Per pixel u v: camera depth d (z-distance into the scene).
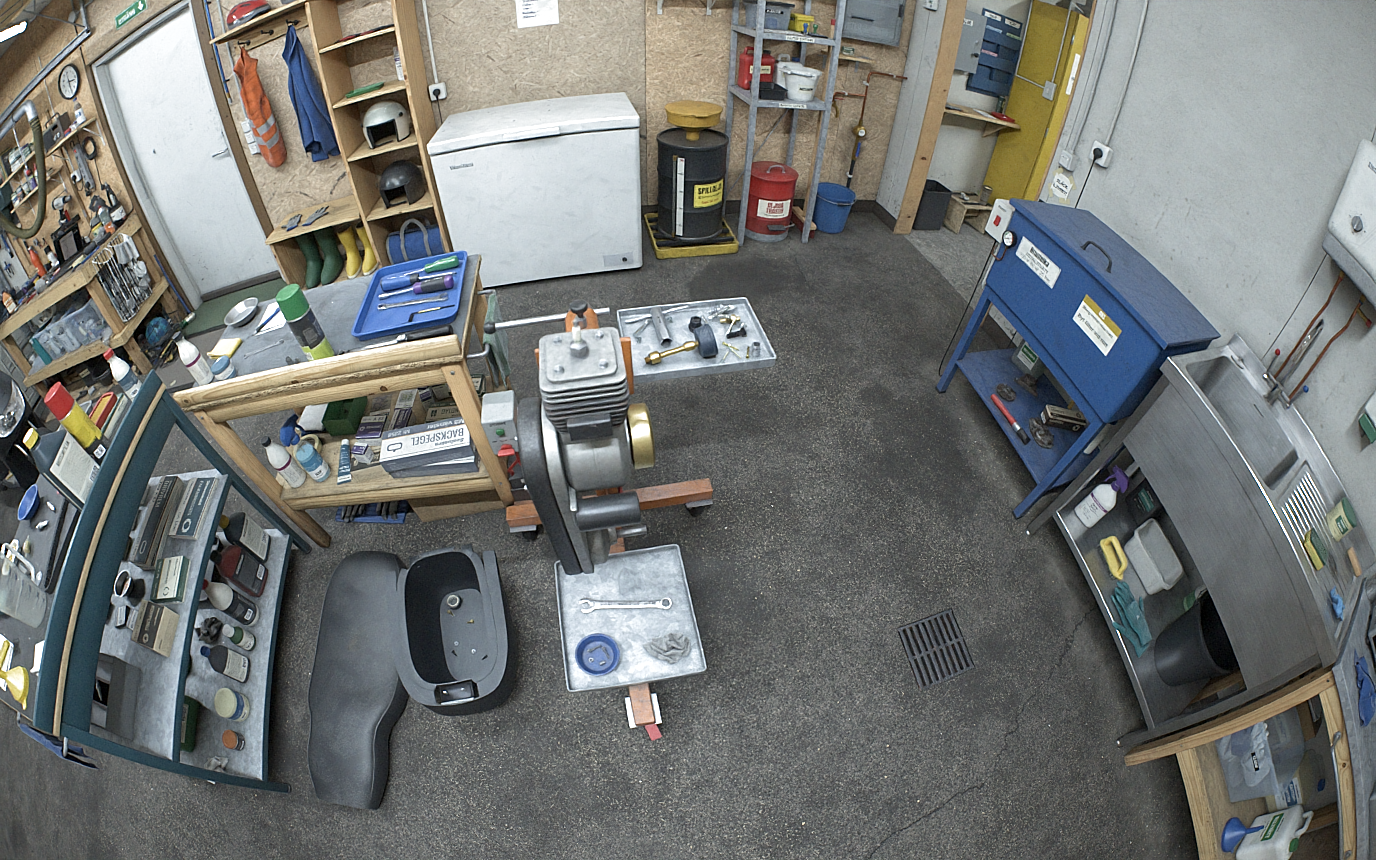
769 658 1.286
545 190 2.086
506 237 2.221
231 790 0.823
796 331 2.239
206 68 1.461
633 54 2.173
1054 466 1.348
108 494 0.594
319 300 1.131
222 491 1.033
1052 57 1.984
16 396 1.022
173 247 2.203
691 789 1.039
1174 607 1.035
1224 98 0.654
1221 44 0.556
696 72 2.302
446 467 1.281
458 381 1.041
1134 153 1.142
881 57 2.305
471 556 1.289
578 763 1.081
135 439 0.706
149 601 0.722
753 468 1.732
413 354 0.947
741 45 2.208
